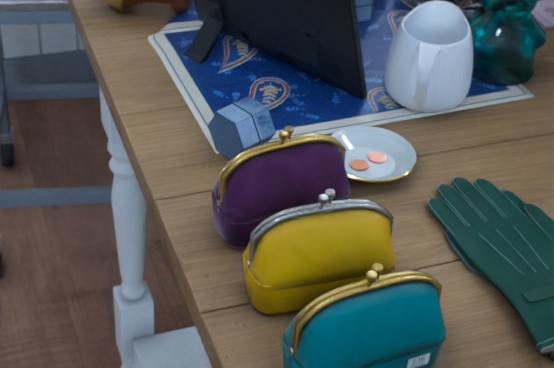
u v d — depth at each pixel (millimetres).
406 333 770
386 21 1308
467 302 884
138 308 1606
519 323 866
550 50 1269
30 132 2434
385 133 1066
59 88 2220
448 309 875
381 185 1017
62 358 1850
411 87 1102
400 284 764
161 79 1160
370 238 840
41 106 2530
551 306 860
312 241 825
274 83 1166
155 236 2145
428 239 951
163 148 1048
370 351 761
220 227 923
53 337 1891
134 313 1609
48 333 1899
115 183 1470
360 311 750
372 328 756
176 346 1630
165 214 960
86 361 1847
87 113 2516
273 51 1201
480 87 1185
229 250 923
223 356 816
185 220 954
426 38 1163
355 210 836
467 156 1067
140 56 1200
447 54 1079
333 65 1117
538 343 823
